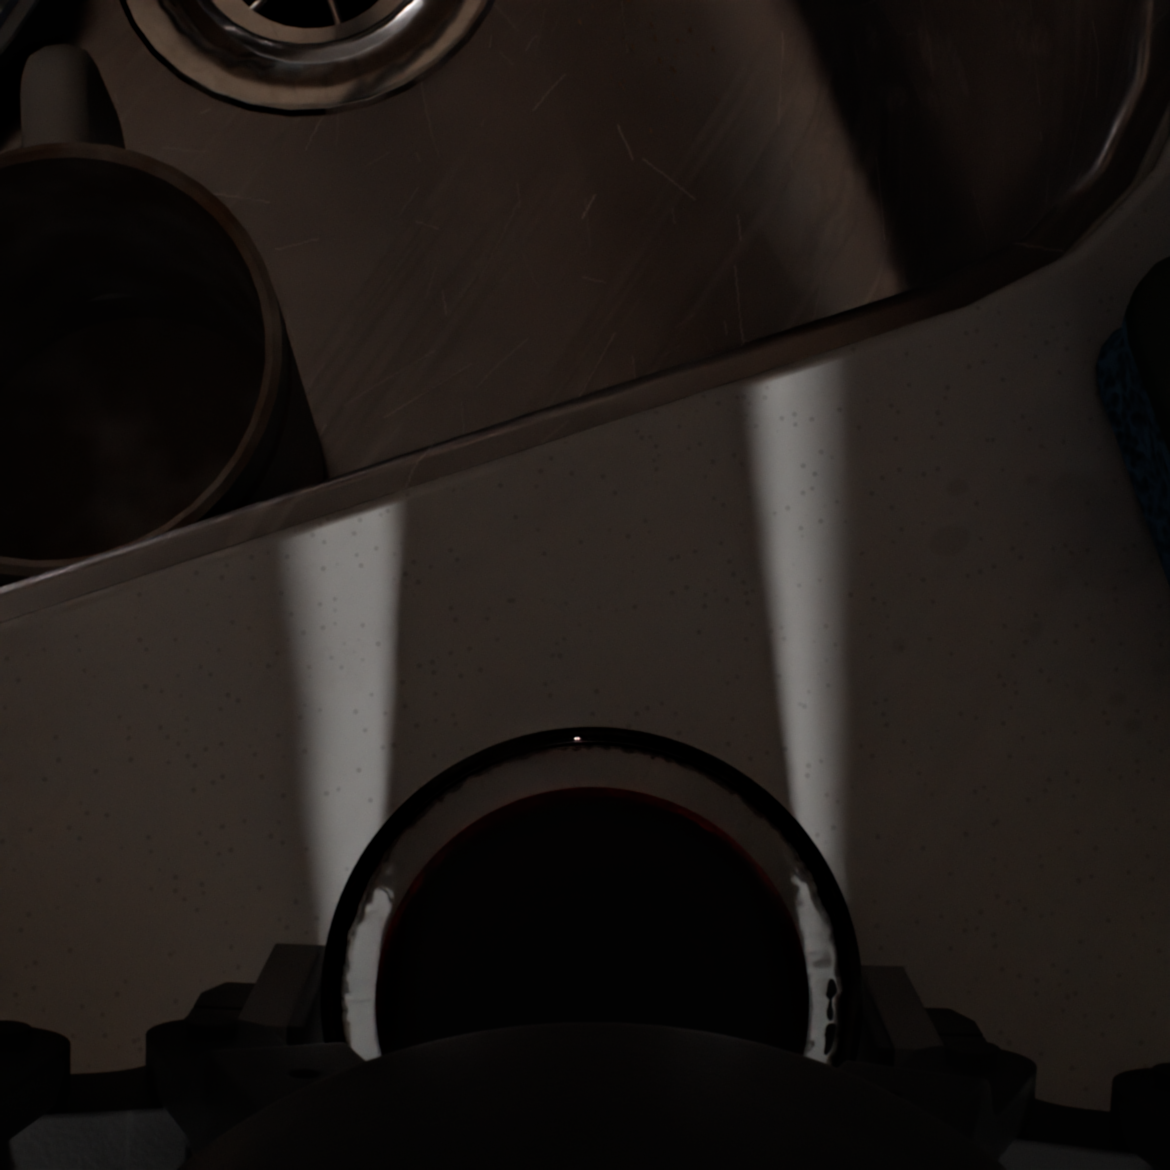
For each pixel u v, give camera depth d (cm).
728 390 35.9
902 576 35.3
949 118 50.2
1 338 51.4
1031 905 34.3
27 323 51.7
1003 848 34.4
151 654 35.0
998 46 46.3
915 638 35.1
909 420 35.8
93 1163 22.1
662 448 35.7
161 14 55.8
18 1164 21.8
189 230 47.3
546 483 35.6
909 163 53.0
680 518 35.5
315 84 55.4
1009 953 34.1
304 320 54.2
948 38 48.8
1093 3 41.1
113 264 50.4
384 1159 12.4
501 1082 13.3
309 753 34.7
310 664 35.0
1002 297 36.3
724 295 54.3
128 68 55.6
